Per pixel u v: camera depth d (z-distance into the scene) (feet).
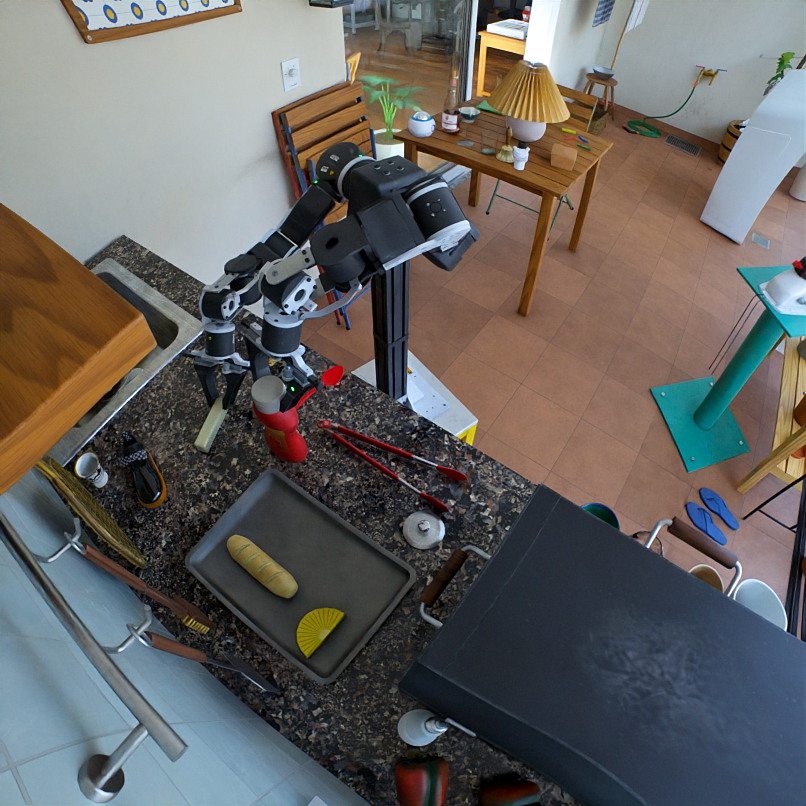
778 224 10.367
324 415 3.042
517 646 1.448
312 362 3.277
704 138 12.790
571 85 12.333
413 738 1.831
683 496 5.912
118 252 4.071
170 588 2.370
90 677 1.013
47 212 3.470
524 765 1.874
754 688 1.308
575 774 1.254
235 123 4.698
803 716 1.276
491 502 2.728
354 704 2.075
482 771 1.865
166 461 2.826
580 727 1.265
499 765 1.879
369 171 2.736
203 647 2.195
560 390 6.903
